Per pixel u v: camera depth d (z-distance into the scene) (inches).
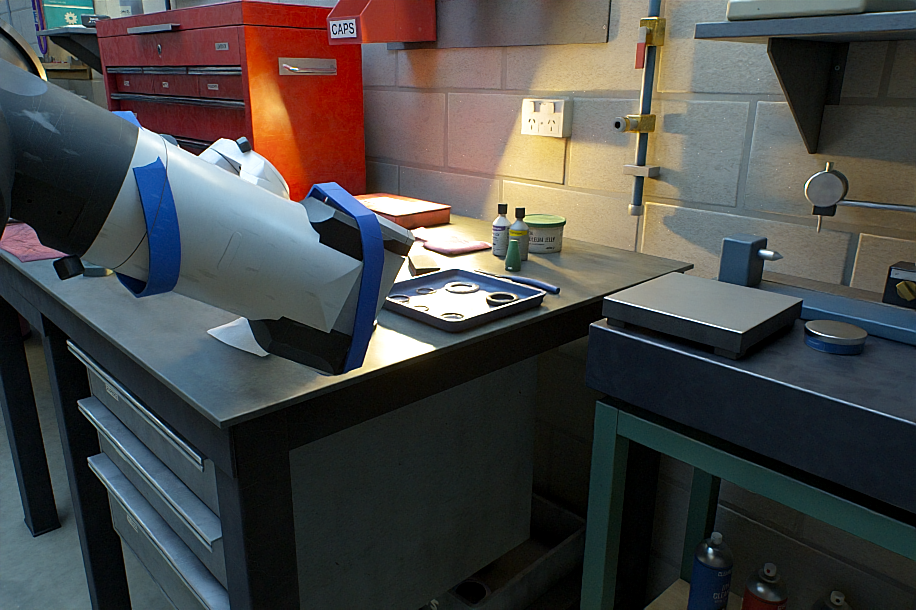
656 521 62.19
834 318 39.00
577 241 59.12
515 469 48.93
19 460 74.61
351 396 33.79
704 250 53.34
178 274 17.01
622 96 55.82
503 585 53.00
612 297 38.94
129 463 41.89
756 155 48.99
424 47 70.89
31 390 73.73
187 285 17.48
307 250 18.40
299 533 36.92
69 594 69.01
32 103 14.77
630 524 57.89
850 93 44.01
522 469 49.51
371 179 82.45
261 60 67.10
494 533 49.02
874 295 41.72
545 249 54.87
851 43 43.41
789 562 53.66
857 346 35.18
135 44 84.72
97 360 41.80
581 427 66.36
